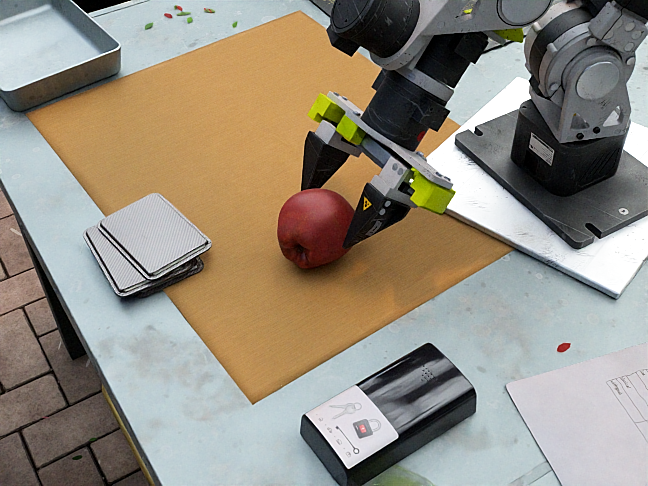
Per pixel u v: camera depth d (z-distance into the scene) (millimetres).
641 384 642
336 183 813
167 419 628
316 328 687
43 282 1610
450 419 608
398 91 674
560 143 734
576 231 737
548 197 769
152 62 969
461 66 672
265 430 620
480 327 685
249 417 628
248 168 832
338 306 703
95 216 786
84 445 1645
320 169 738
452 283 719
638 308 697
